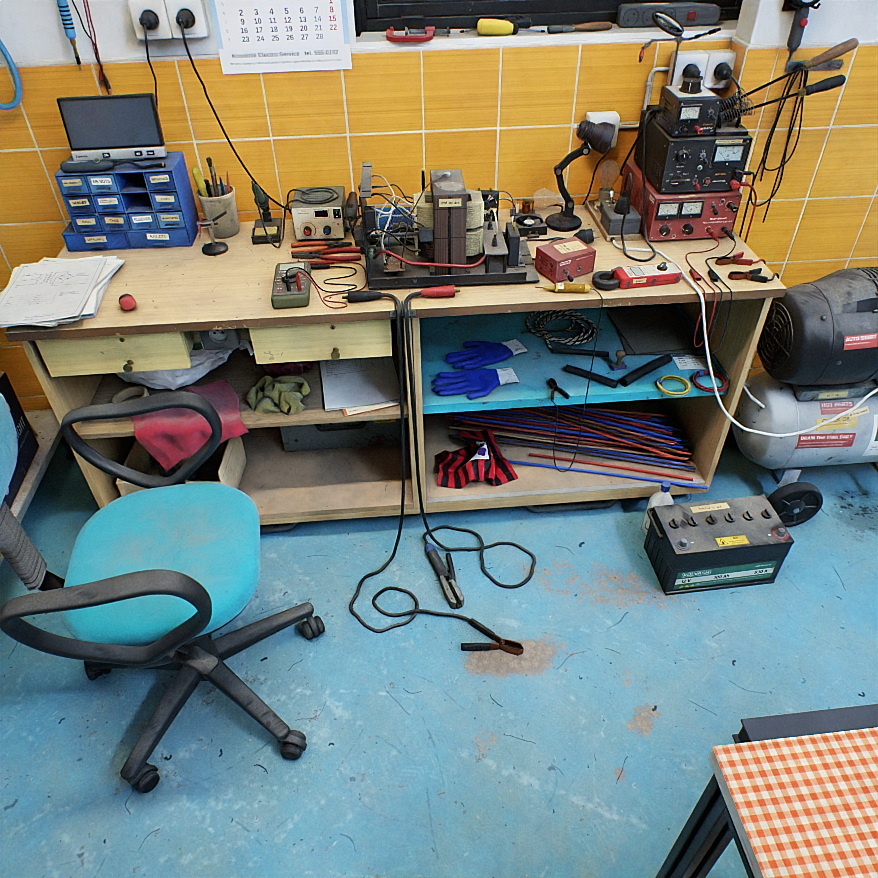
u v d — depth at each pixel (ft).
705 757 5.395
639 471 7.131
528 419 7.535
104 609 4.453
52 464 7.989
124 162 5.765
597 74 6.160
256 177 6.493
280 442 7.568
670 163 5.710
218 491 5.222
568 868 4.837
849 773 2.696
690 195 5.886
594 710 5.696
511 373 6.511
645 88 6.271
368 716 5.686
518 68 6.074
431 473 7.176
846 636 6.170
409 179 6.627
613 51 6.048
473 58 5.993
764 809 2.604
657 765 5.356
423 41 5.847
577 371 6.474
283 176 6.509
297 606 6.094
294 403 6.158
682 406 7.463
